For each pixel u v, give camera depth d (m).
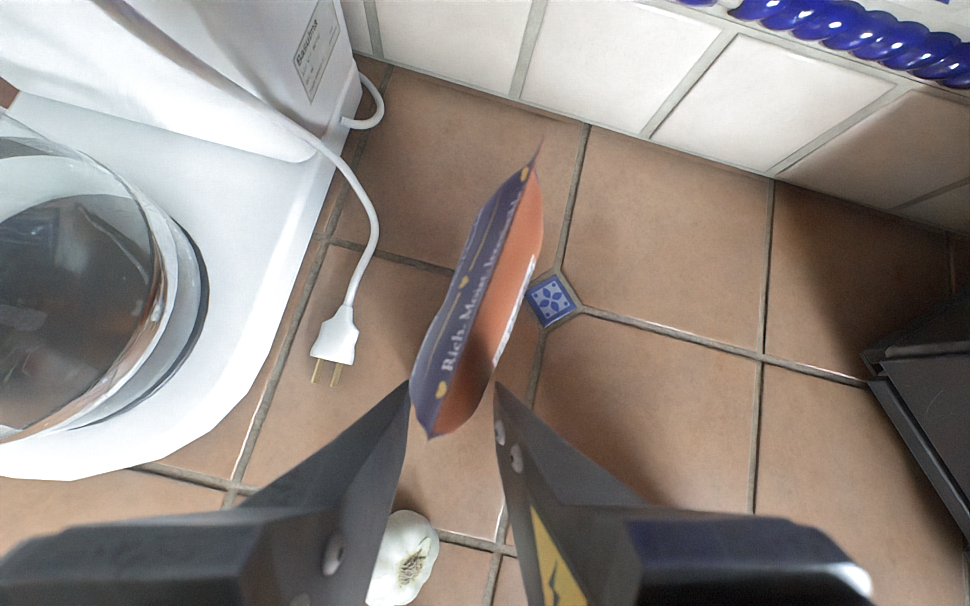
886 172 0.301
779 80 0.252
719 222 0.323
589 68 0.278
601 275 0.300
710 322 0.302
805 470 0.285
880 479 0.290
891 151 0.282
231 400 0.232
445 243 0.291
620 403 0.280
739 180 0.335
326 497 0.068
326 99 0.242
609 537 0.052
